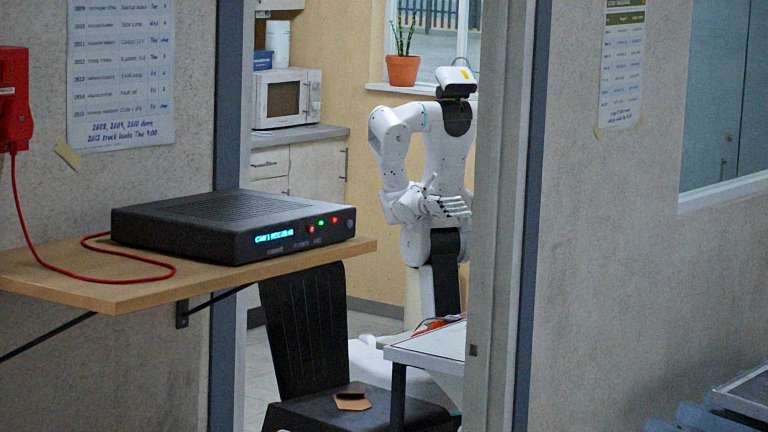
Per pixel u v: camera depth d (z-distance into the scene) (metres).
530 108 3.162
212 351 2.434
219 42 2.350
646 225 3.693
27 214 2.090
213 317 2.424
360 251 2.206
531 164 3.185
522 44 3.114
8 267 1.963
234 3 2.366
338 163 7.657
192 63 2.318
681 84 3.749
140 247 2.113
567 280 3.399
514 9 3.115
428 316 5.465
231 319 2.461
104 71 2.169
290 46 7.828
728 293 4.173
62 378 2.184
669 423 3.559
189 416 2.420
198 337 2.412
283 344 4.829
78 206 2.165
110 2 2.162
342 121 7.707
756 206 4.256
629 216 3.611
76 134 2.143
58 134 2.117
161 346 2.345
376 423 4.637
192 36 2.310
